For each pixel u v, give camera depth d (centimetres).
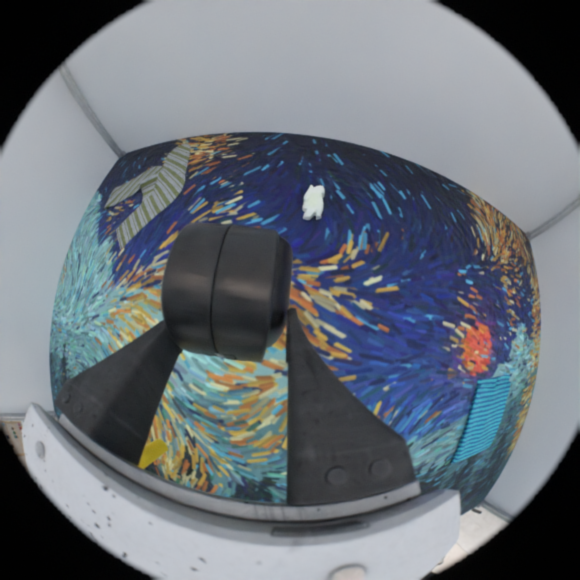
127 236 32.8
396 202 33.1
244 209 33.0
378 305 28.4
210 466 22.1
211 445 23.3
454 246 30.7
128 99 21.6
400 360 26.2
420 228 31.6
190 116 33.6
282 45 15.5
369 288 29.0
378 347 26.8
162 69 16.6
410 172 35.5
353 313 28.2
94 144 28.8
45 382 20.5
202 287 5.5
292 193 33.6
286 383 26.0
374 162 36.0
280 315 8.9
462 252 30.4
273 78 23.9
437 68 10.5
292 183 34.3
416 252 30.4
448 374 24.9
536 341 23.4
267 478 21.7
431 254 30.3
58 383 23.5
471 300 27.9
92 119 20.7
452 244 30.8
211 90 26.3
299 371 5.5
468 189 35.1
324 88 24.9
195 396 25.5
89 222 35.8
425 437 22.2
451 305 27.9
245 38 13.4
